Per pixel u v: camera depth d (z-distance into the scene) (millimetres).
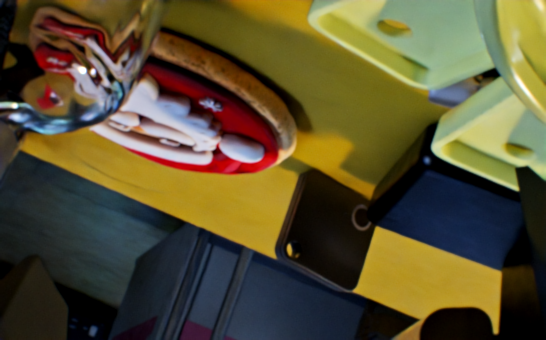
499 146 196
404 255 533
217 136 430
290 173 484
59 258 4169
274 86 413
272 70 401
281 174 489
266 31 377
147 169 536
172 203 570
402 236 511
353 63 378
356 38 196
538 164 198
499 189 393
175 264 2909
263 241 580
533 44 127
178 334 2786
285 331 2872
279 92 416
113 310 4686
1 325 135
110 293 4421
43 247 4096
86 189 3306
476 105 183
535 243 121
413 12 186
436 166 392
